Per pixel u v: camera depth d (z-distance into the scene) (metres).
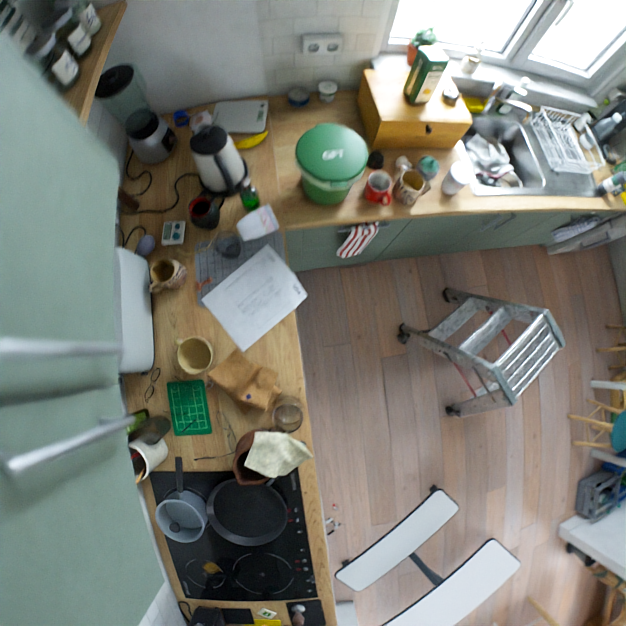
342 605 1.437
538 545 1.483
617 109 0.854
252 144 0.997
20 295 0.219
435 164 0.917
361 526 1.596
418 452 1.679
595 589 1.297
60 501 0.205
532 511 1.552
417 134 0.928
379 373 1.771
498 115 1.055
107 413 0.332
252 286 0.927
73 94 0.455
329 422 1.724
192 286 0.932
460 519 1.578
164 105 1.014
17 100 0.195
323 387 1.761
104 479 0.287
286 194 0.983
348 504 1.627
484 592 1.027
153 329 0.901
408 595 1.468
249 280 0.930
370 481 1.653
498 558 1.071
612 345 1.758
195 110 1.056
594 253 1.898
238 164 0.902
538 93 0.927
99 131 0.828
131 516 0.312
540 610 1.175
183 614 0.711
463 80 0.923
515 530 1.530
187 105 1.046
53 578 0.150
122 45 0.686
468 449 1.671
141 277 0.864
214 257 0.944
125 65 0.664
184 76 0.894
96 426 0.303
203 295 0.924
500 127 1.097
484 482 1.622
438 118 0.852
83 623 0.149
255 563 0.767
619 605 1.072
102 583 0.205
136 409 0.865
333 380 1.767
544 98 1.023
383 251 1.567
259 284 0.928
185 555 0.768
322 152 0.783
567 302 1.829
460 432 1.694
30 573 0.131
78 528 0.213
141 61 0.775
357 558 1.373
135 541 0.297
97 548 0.226
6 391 0.183
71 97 0.453
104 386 0.341
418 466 1.662
